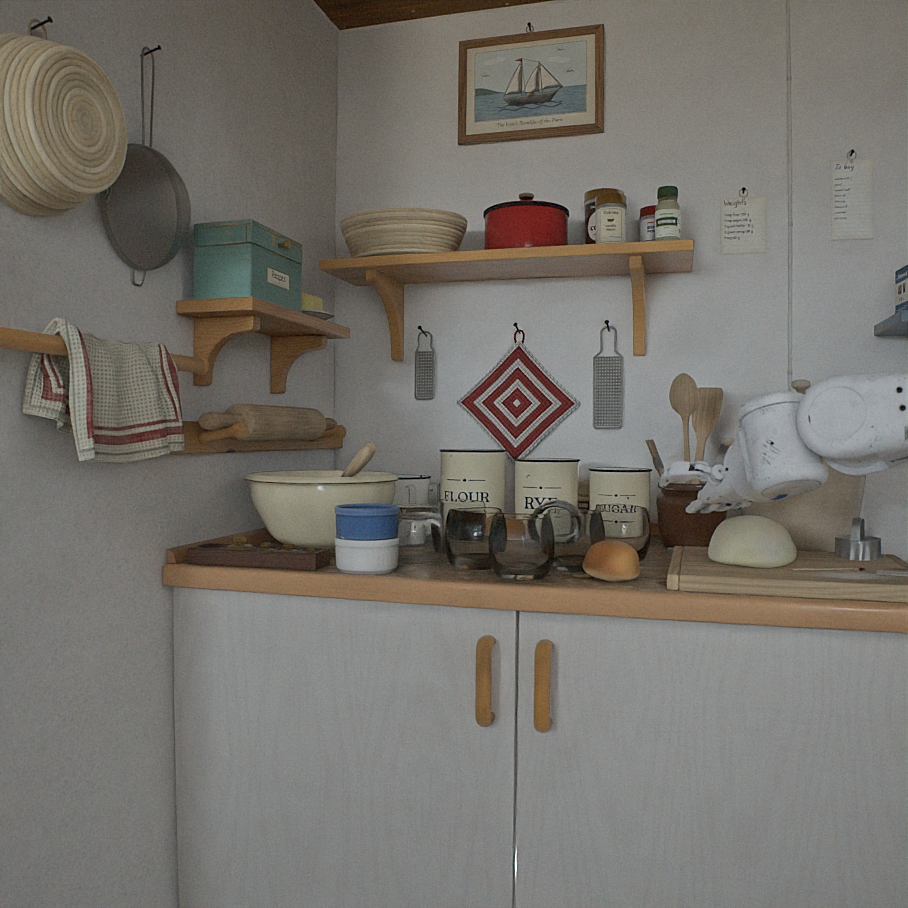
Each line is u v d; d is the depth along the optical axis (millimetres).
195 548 1158
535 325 1623
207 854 1167
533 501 1371
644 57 1556
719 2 1516
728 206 1511
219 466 1307
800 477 791
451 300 1670
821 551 1238
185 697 1171
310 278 1625
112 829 1052
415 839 1077
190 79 1206
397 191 1699
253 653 1139
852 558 1105
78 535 994
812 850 940
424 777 1072
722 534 1063
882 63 1438
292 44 1525
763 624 935
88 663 1012
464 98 1639
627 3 1563
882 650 917
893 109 1435
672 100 1543
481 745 1050
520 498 1392
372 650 1089
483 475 1399
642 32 1557
